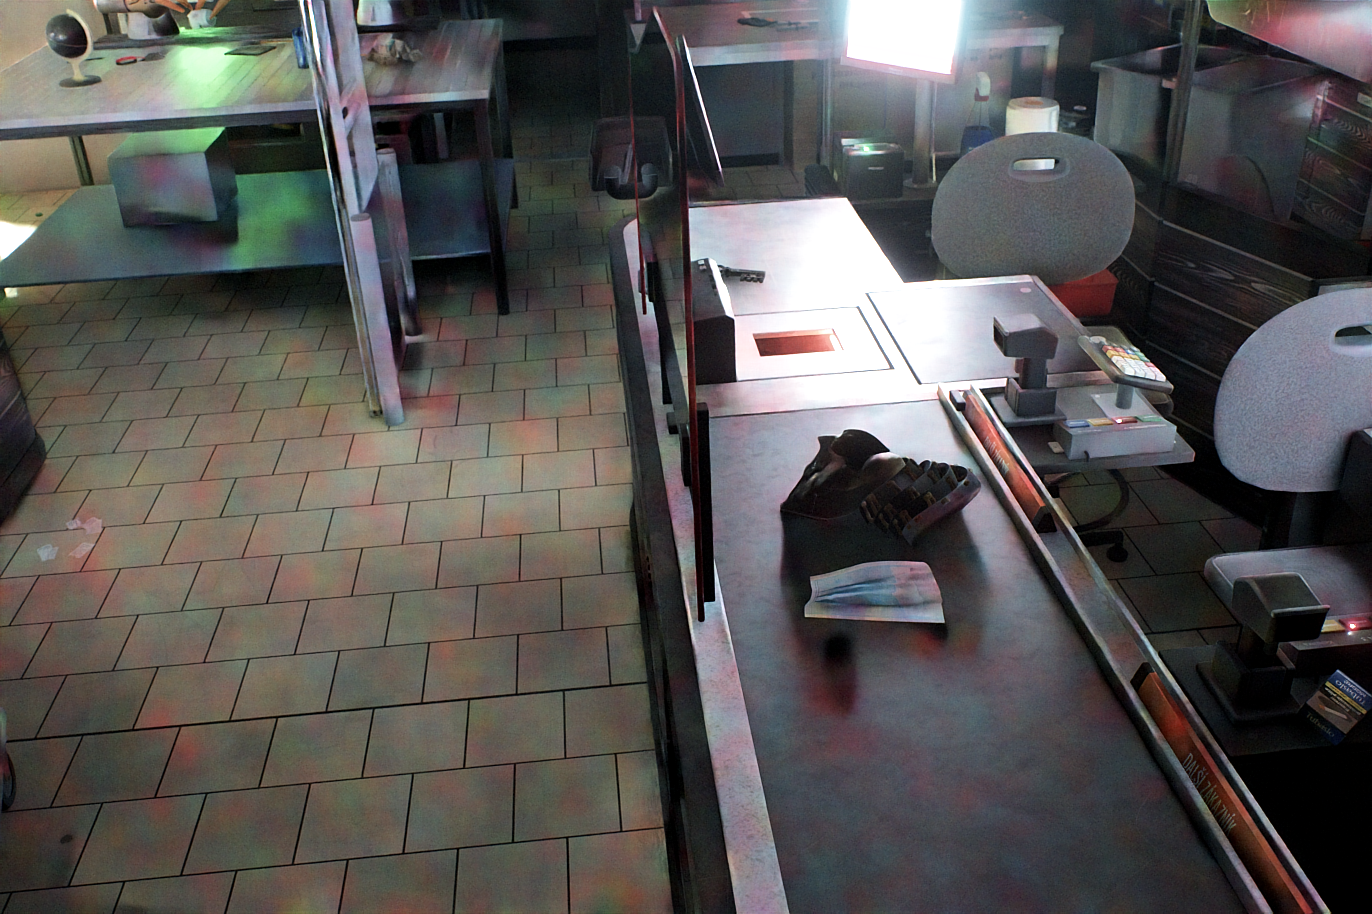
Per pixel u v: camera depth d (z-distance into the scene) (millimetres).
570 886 2342
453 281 5023
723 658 1573
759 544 1828
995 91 6195
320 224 4963
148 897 2350
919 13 3027
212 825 2505
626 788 2558
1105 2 6343
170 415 4084
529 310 4737
